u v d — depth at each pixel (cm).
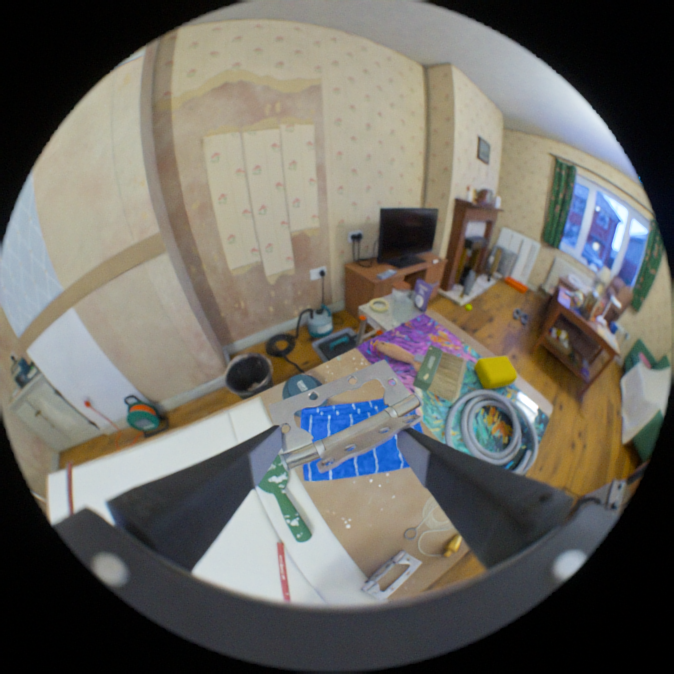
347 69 61.8
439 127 108.5
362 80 71.3
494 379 40.8
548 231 165.2
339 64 57.3
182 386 114.2
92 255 45.5
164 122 43.6
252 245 120.2
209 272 114.0
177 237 90.1
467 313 188.1
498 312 188.8
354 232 154.3
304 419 38.9
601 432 56.0
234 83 47.0
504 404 37.1
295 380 43.1
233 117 63.5
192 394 120.3
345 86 72.5
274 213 115.1
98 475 21.1
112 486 21.0
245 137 75.5
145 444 33.0
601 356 113.8
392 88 81.0
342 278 177.4
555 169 103.2
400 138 116.6
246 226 110.7
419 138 122.2
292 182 107.8
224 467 5.6
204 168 75.7
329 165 111.1
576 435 69.2
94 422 75.5
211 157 73.6
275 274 141.8
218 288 123.6
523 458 26.5
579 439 65.4
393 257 153.5
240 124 68.5
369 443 10.0
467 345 56.1
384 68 65.1
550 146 90.1
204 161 73.0
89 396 68.3
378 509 27.2
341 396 46.3
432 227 156.9
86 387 65.3
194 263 105.0
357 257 172.3
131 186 43.4
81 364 59.2
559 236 150.6
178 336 96.3
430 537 21.4
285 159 95.8
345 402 45.1
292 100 70.0
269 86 57.4
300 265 148.5
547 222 160.1
